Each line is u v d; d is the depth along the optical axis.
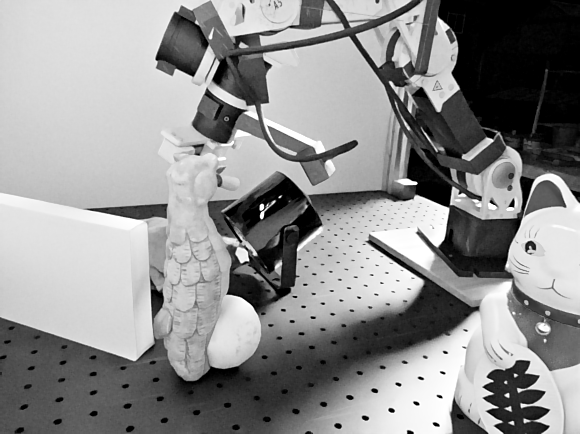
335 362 0.431
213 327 0.381
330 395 0.387
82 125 0.779
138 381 0.391
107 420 0.347
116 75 0.776
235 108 0.517
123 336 0.416
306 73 0.908
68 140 0.777
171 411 0.359
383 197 1.007
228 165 0.902
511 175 0.613
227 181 0.374
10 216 0.428
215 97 0.512
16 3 0.693
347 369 0.422
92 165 0.804
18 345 0.429
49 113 0.754
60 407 0.357
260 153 0.921
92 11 0.734
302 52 0.892
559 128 1.975
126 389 0.380
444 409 0.378
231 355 0.386
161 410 0.360
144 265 0.407
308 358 0.434
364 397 0.387
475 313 0.535
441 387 0.405
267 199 0.540
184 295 0.358
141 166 0.838
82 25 0.735
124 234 0.383
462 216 0.647
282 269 0.544
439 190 4.087
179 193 0.339
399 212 0.905
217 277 0.365
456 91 0.568
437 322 0.510
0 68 0.709
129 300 0.400
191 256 0.350
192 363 0.381
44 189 0.786
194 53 0.481
